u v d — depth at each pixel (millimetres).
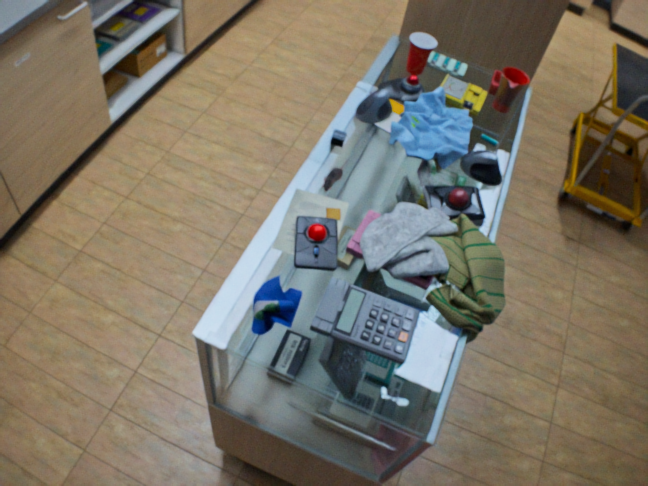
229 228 2273
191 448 1725
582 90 3343
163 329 1964
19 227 2121
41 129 1929
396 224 1077
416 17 1659
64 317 1928
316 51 3123
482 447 1857
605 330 2228
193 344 1945
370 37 3300
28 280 1993
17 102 1738
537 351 2122
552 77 3369
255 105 2758
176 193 2346
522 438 1894
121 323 1951
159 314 1996
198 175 2424
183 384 1851
